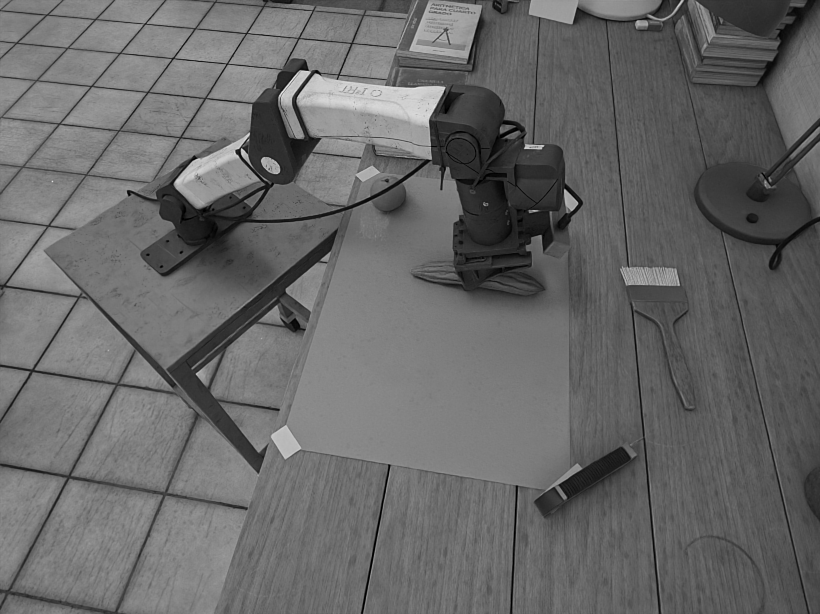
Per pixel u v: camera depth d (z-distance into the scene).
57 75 2.466
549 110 0.997
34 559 1.302
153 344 0.798
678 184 0.884
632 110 0.997
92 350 1.636
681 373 0.674
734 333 0.718
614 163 0.913
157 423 1.502
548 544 0.568
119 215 0.949
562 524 0.579
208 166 0.722
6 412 1.519
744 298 0.752
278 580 0.547
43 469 1.427
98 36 2.659
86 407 1.529
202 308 0.836
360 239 0.811
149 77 2.459
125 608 1.243
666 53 1.108
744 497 0.596
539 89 1.035
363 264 0.783
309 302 1.740
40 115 2.296
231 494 1.391
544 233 0.641
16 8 2.813
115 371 1.595
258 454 1.189
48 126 2.254
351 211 0.846
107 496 1.388
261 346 1.645
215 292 0.853
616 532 0.575
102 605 1.246
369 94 0.553
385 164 0.910
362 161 0.914
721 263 0.788
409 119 0.530
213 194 0.767
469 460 0.618
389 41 2.640
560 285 0.762
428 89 0.548
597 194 0.870
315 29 2.702
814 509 0.581
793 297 0.753
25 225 1.931
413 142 0.550
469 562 0.557
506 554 0.562
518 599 0.538
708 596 0.540
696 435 0.637
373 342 0.707
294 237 0.921
